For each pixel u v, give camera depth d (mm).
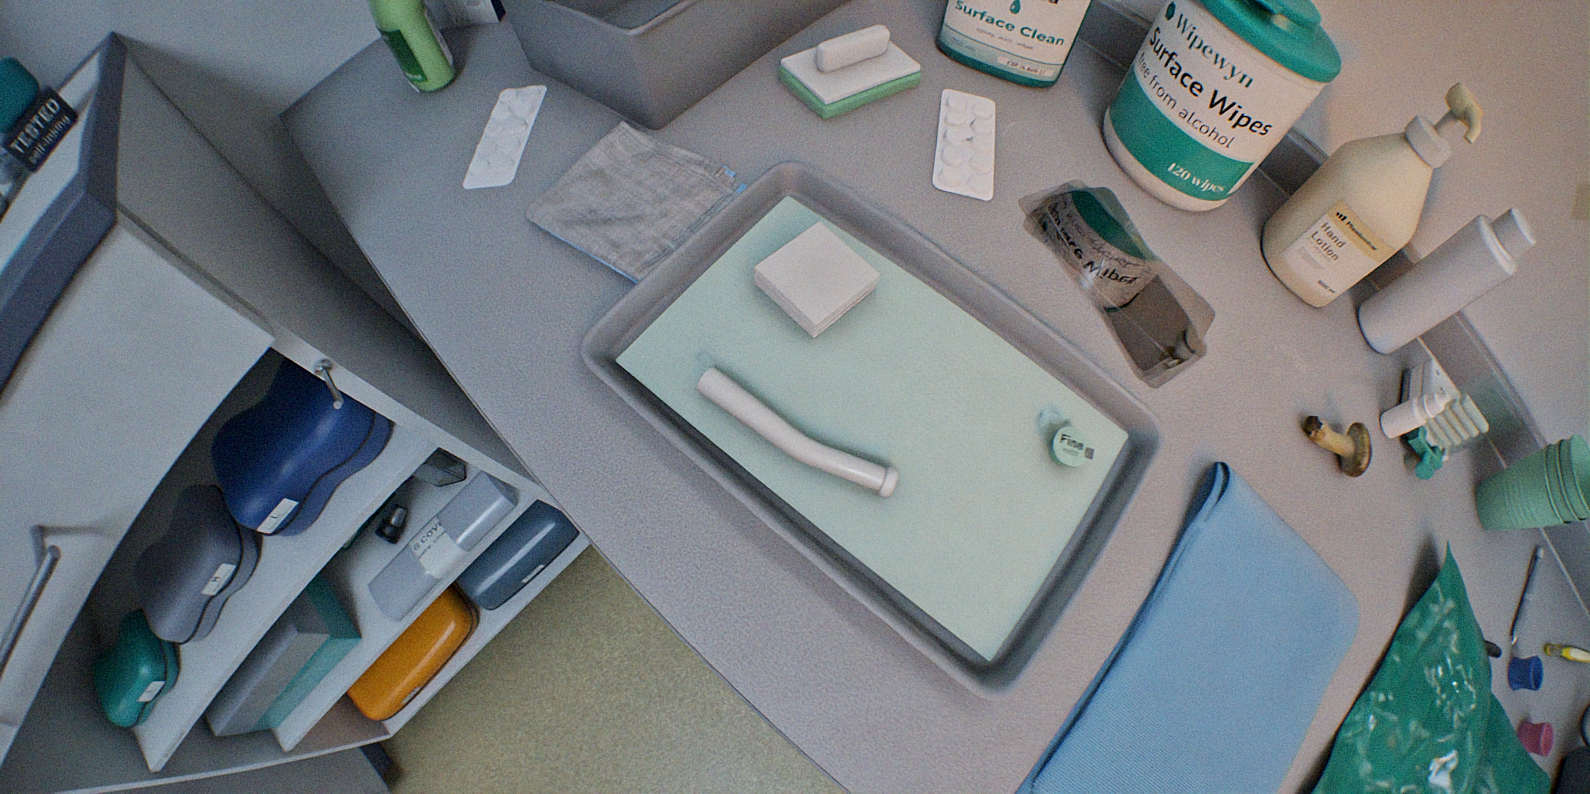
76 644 394
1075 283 323
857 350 307
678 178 346
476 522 741
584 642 1093
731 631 262
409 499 797
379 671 911
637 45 300
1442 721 180
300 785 703
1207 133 277
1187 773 218
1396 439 277
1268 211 348
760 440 291
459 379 312
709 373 287
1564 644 187
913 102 380
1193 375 300
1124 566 264
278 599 475
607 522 282
